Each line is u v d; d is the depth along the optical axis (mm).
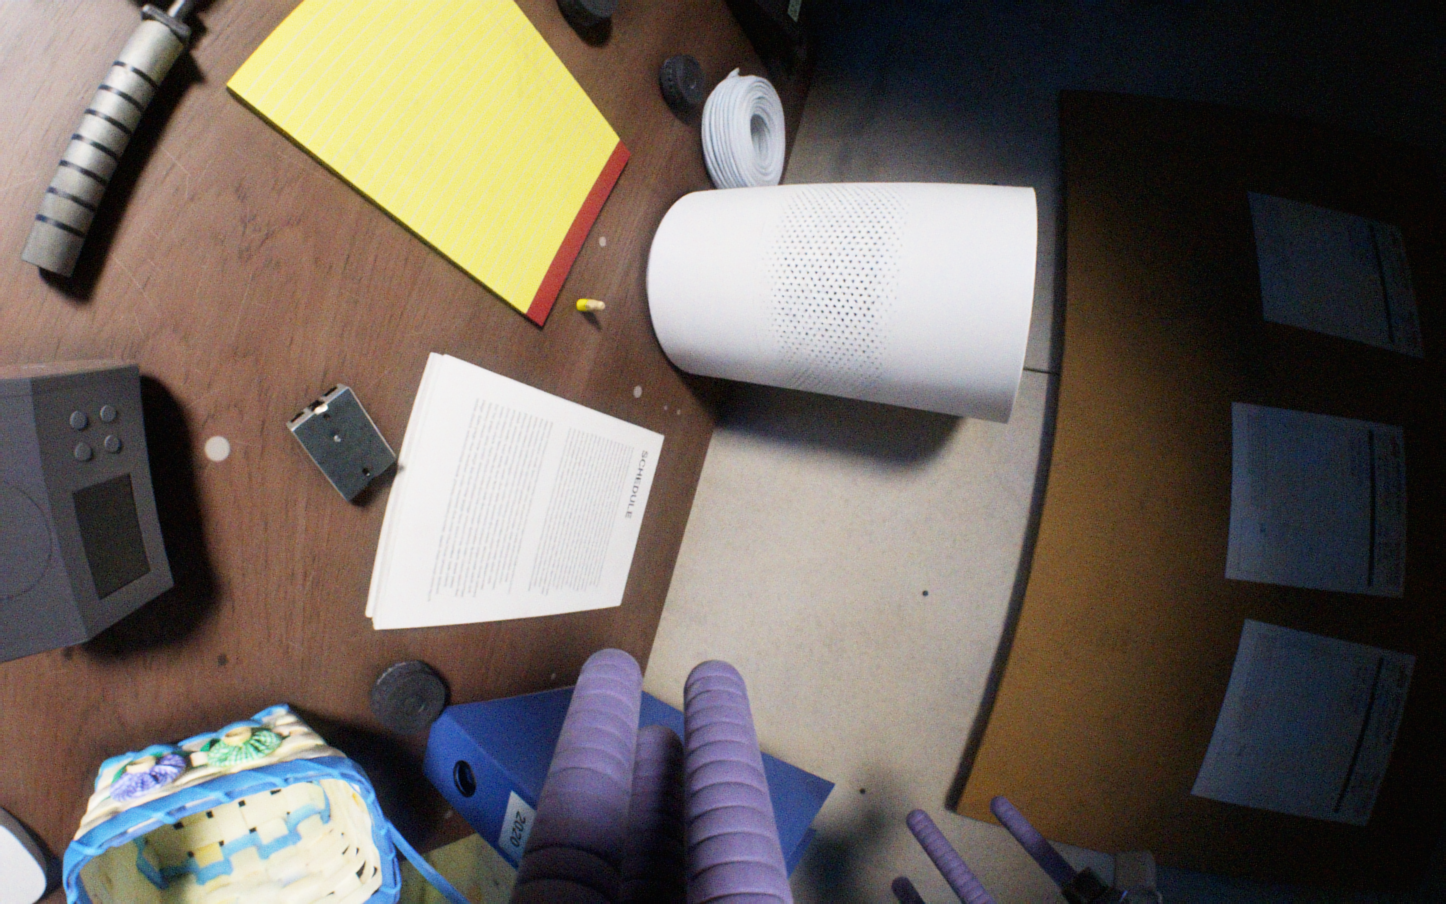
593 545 496
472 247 339
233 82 168
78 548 108
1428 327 279
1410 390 289
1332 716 268
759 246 457
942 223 376
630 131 467
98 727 133
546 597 445
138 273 156
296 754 186
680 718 531
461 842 799
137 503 143
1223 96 505
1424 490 260
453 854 800
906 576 596
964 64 753
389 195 273
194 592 197
